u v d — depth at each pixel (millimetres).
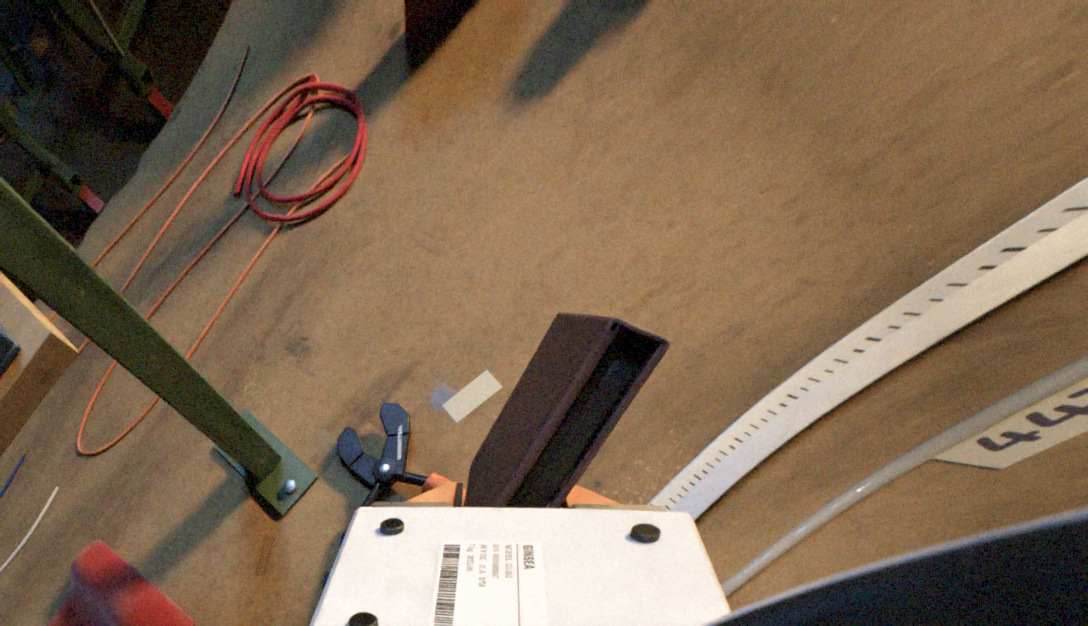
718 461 375
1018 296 357
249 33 582
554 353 217
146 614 532
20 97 2042
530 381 245
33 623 617
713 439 387
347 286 510
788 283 385
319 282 521
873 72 392
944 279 356
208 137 591
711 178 409
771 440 366
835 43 401
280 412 524
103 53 1673
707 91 418
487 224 465
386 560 144
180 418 568
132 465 586
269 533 515
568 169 444
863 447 361
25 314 223
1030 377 350
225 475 540
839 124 392
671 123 423
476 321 461
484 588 129
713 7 426
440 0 491
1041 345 352
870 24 397
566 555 134
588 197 436
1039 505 342
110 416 604
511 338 448
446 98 491
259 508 522
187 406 395
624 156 430
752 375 383
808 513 364
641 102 432
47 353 222
